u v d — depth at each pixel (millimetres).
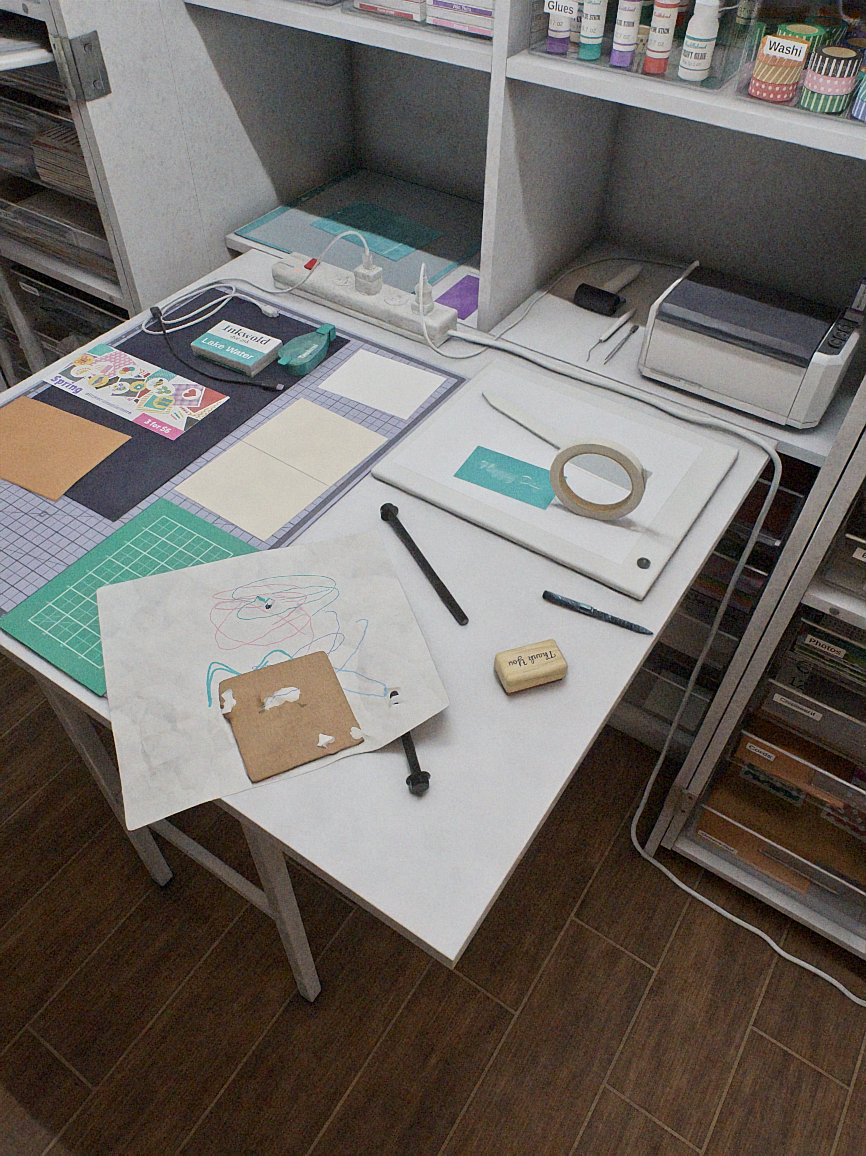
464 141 1403
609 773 1563
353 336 1158
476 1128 1184
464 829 678
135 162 1162
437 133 1422
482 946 1351
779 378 989
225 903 1392
